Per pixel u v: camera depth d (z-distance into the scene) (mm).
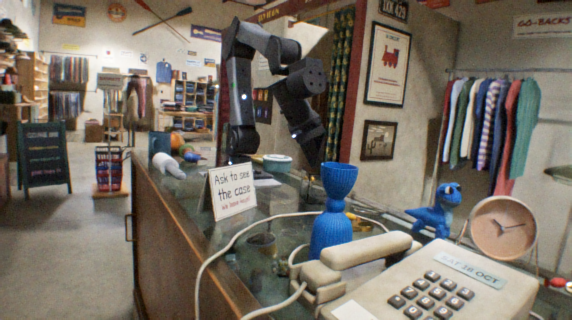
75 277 1856
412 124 2618
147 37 9389
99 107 9050
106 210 3029
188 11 9846
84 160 5086
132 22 9072
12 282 1678
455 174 2839
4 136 4235
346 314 308
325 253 362
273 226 3026
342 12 2252
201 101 10297
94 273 1934
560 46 2053
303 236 2852
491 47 2511
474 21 2621
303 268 357
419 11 2416
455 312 291
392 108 2444
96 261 2081
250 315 325
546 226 2178
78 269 1950
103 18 8626
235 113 836
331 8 4268
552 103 2133
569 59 2007
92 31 8543
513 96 1963
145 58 9481
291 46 662
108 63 8950
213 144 8202
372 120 2321
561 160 2092
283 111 683
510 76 2393
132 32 9131
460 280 335
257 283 1062
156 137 1070
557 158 2116
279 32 3008
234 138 829
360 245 384
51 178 3243
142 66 9482
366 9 2098
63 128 3376
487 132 2118
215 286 407
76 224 2624
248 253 2442
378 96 2313
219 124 4471
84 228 2568
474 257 370
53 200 3120
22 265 1876
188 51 10136
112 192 3449
